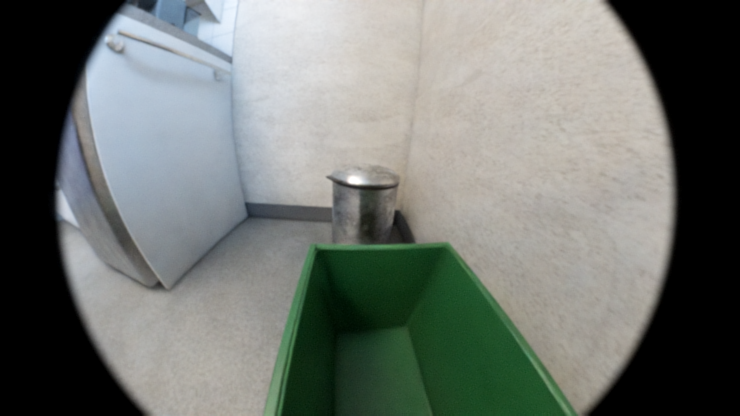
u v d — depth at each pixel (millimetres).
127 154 190
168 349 164
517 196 199
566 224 119
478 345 150
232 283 414
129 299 198
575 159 108
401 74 605
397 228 872
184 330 224
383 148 739
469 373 143
